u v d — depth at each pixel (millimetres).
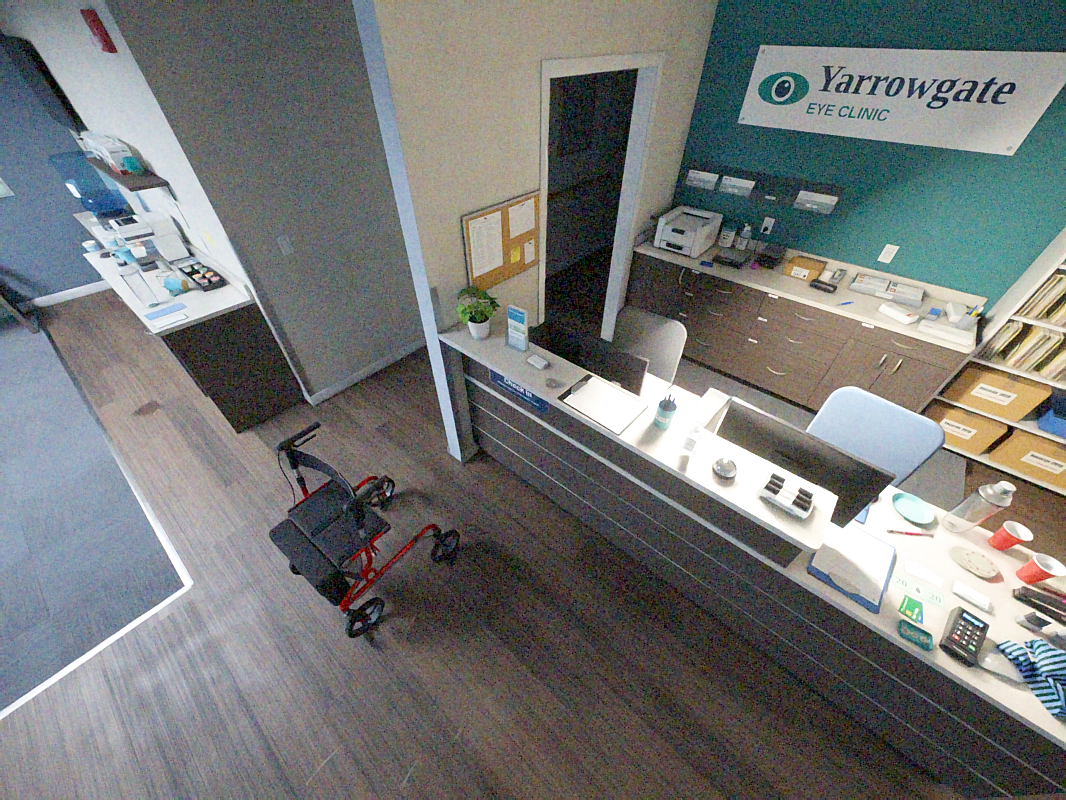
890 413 1801
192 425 3030
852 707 1694
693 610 2114
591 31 1963
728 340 3242
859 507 1454
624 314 2427
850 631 1485
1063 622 1403
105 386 3336
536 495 2614
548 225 4440
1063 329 2226
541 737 1734
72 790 1613
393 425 3052
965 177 2394
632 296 3612
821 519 1316
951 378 2633
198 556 2298
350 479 2690
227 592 2156
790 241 3116
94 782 1629
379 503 2519
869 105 2474
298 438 1810
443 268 1910
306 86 2271
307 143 2392
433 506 2547
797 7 2474
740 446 1675
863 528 1658
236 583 2191
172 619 2059
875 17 2305
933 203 2530
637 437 1566
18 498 2564
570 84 3754
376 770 1655
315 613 2083
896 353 2574
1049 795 1637
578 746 1715
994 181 2334
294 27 2126
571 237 4877
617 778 1645
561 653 1963
